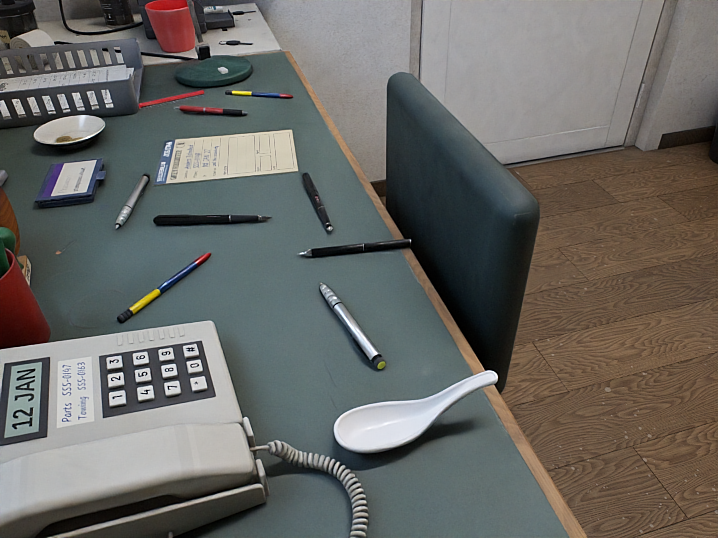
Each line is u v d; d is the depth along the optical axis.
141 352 0.504
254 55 1.280
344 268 0.662
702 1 2.112
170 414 0.459
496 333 0.600
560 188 2.238
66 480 0.371
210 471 0.400
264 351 0.560
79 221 0.752
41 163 0.885
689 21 2.147
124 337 0.522
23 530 0.359
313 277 0.650
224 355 0.557
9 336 0.529
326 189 0.806
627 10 2.113
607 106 2.348
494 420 0.491
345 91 1.926
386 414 0.488
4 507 0.353
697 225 2.019
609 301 1.712
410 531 0.416
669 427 1.356
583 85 2.254
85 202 0.787
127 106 1.016
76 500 0.364
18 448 0.414
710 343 1.568
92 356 0.497
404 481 0.447
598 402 1.417
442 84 2.074
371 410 0.485
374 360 0.537
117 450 0.395
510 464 0.457
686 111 2.407
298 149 0.906
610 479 1.252
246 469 0.414
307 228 0.729
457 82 2.091
